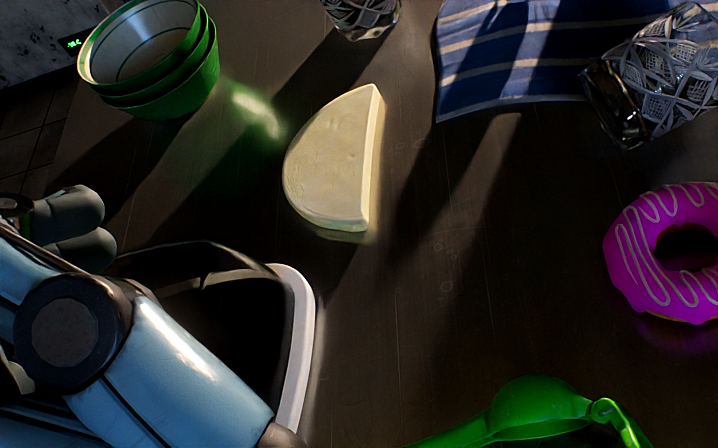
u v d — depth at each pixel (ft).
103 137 2.834
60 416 0.473
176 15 2.718
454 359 1.773
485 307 1.824
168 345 0.490
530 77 2.206
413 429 1.709
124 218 2.513
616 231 1.686
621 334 1.662
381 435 1.728
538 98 2.144
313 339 1.952
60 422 0.469
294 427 1.793
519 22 2.365
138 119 2.820
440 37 2.456
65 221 0.740
